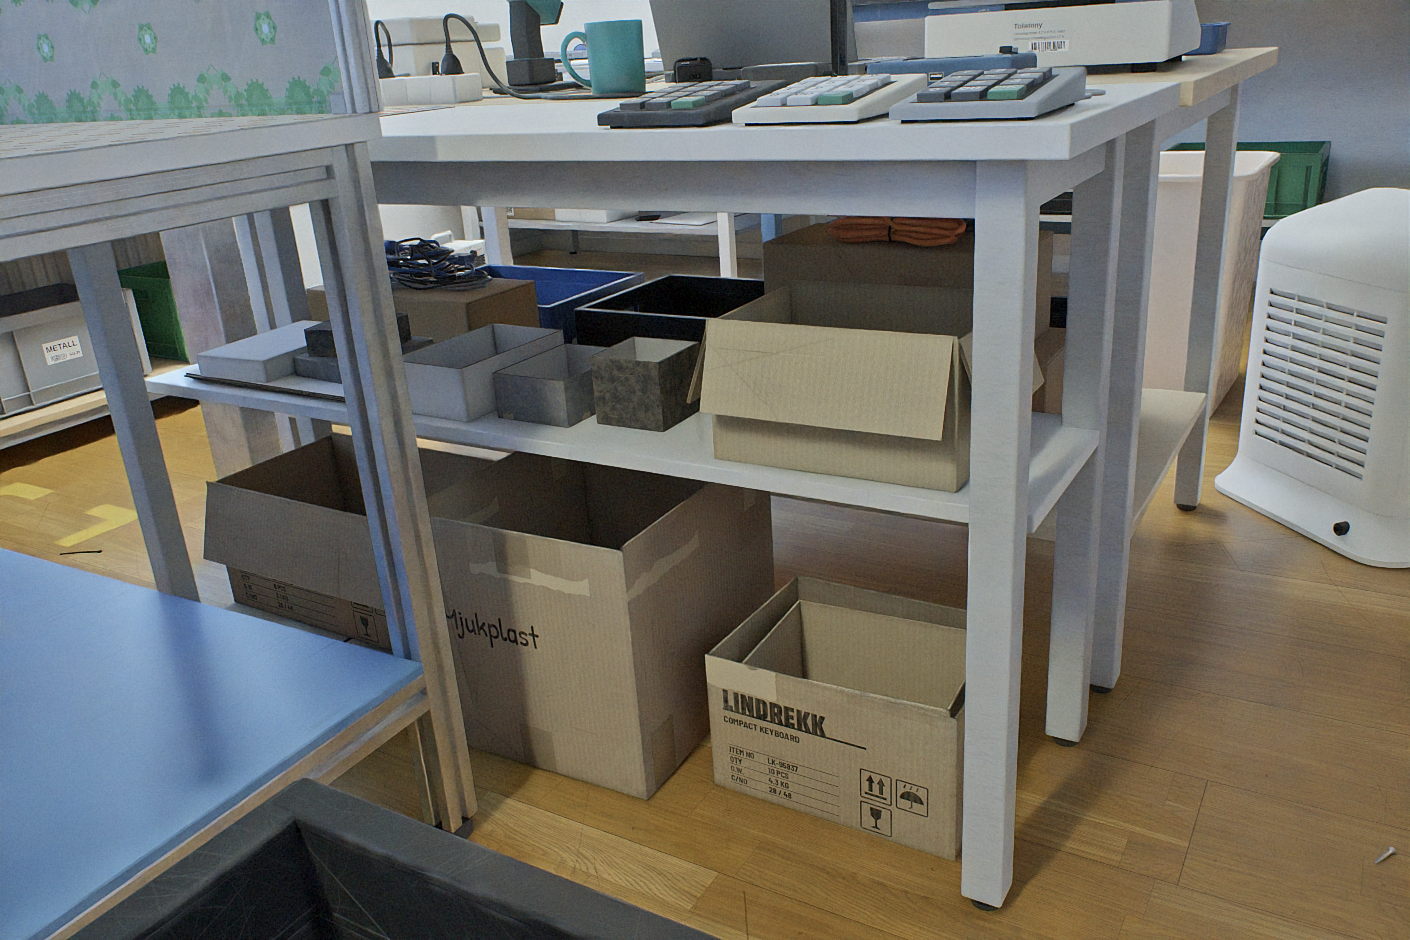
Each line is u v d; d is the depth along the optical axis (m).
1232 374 2.504
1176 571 1.735
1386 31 3.101
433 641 1.175
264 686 1.129
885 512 1.505
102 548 2.082
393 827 0.265
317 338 1.515
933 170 0.884
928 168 0.886
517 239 4.630
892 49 3.803
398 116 1.412
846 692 1.168
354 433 1.084
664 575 1.263
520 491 1.498
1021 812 1.235
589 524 1.653
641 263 4.383
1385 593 1.632
